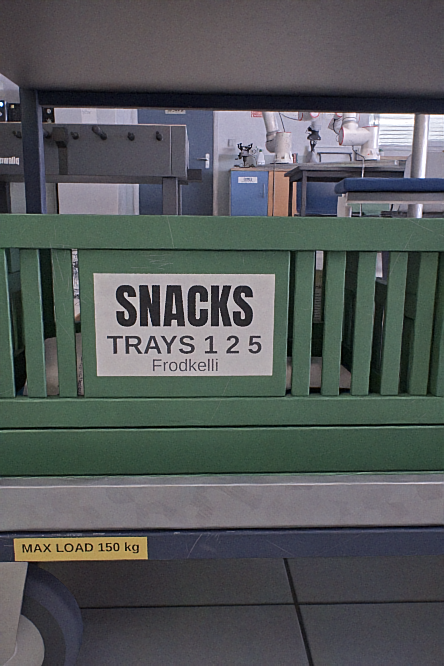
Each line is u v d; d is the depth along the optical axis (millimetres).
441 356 391
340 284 381
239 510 363
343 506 365
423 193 1434
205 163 6300
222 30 534
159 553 367
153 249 369
